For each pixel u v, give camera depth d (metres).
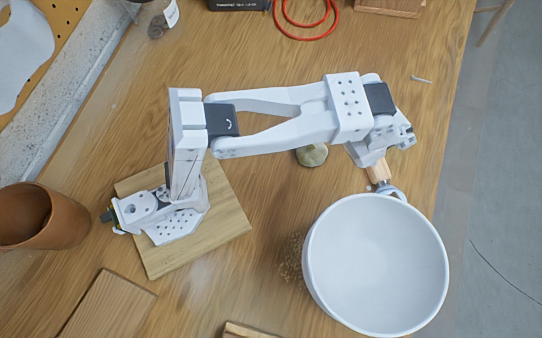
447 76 0.561
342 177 0.503
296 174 0.505
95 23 0.538
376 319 0.345
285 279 0.455
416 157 0.513
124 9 0.601
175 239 0.451
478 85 1.596
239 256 0.465
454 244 0.466
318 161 0.486
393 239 0.391
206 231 0.460
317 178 0.503
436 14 0.605
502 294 1.289
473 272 1.314
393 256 0.391
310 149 0.476
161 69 0.571
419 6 0.577
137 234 0.423
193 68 0.571
